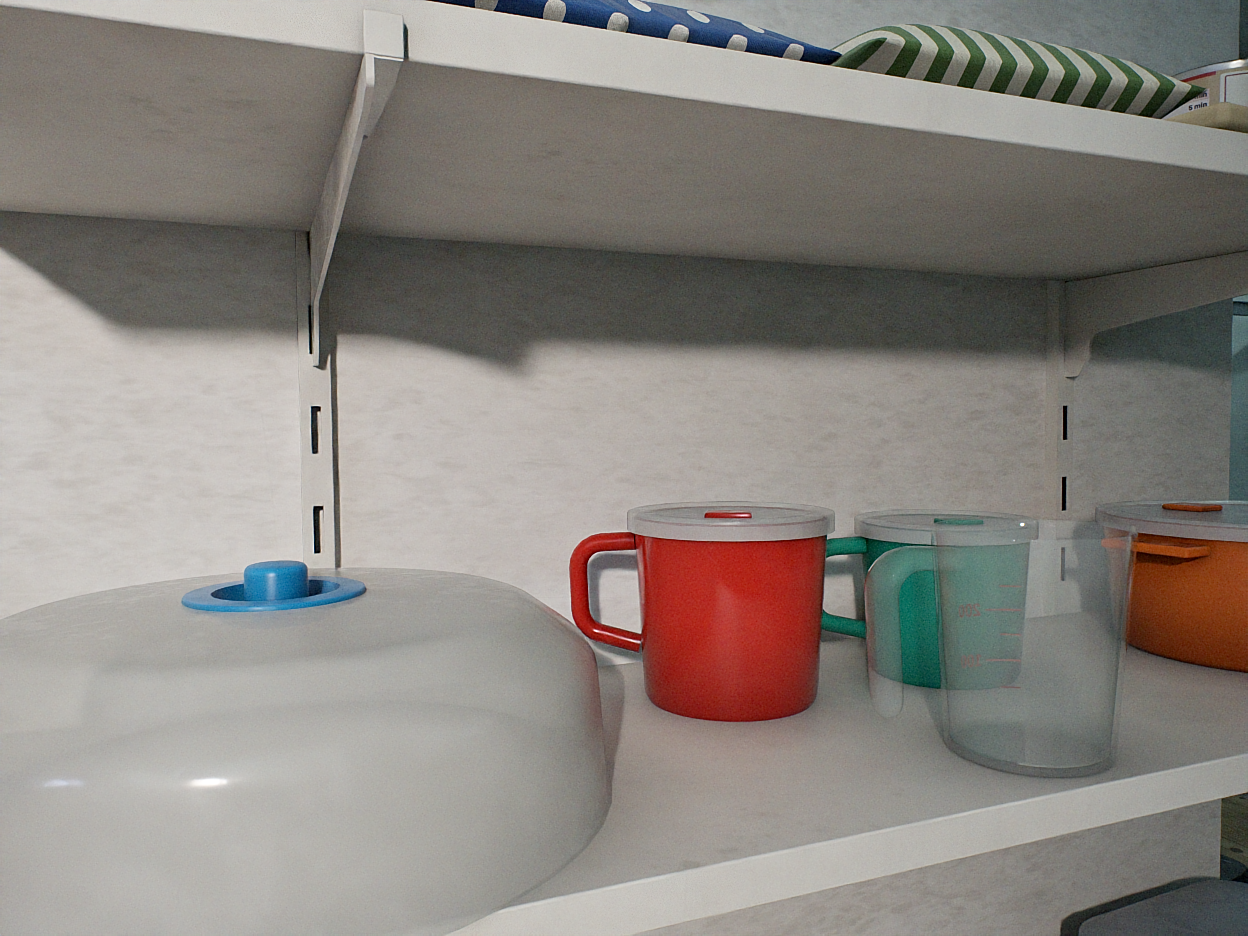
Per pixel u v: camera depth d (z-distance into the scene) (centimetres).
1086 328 68.7
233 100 29.6
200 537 49.6
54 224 46.5
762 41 33.2
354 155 29.8
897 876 68.1
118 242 47.6
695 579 45.9
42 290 46.4
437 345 53.9
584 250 57.0
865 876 33.7
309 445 50.3
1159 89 39.1
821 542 47.7
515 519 56.1
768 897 32.2
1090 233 52.0
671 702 47.4
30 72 27.2
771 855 32.2
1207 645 55.3
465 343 54.5
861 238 52.9
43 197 42.0
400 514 53.5
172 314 48.6
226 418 49.8
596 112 31.1
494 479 55.5
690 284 59.8
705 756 41.5
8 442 46.1
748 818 35.0
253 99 29.6
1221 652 54.8
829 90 31.8
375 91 28.4
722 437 61.1
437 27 26.8
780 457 62.9
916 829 34.5
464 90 28.9
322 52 25.9
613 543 50.7
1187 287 61.2
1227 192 42.8
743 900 31.8
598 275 57.4
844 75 32.0
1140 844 77.5
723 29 32.8
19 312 46.1
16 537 46.4
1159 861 78.5
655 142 34.4
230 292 49.6
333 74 27.5
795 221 48.3
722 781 38.6
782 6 61.5
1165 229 51.0
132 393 48.1
